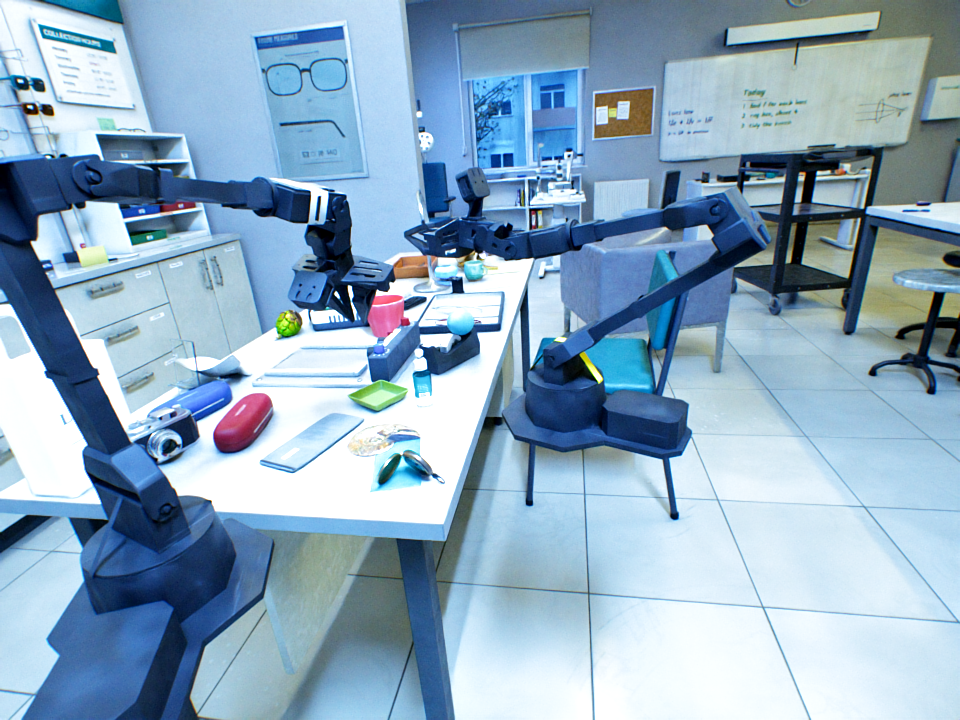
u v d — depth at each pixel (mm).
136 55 2727
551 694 1181
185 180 499
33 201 377
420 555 730
